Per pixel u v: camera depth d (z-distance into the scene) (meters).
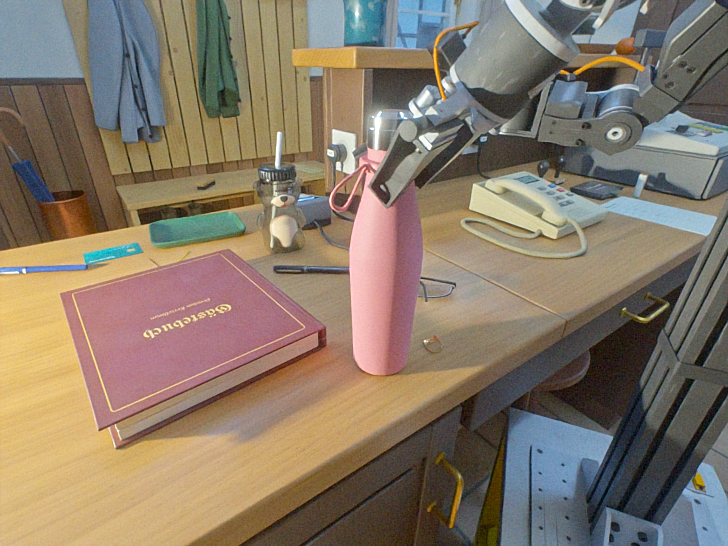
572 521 0.562
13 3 1.659
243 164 2.475
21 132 1.824
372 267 0.357
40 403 0.387
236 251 0.699
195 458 0.335
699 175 0.964
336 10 2.439
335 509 0.388
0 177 1.844
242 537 0.303
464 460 1.184
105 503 0.301
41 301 0.549
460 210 0.905
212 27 1.930
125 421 0.342
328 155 0.830
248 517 0.298
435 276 0.623
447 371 0.432
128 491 0.309
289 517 0.350
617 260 0.681
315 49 0.802
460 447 1.224
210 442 0.349
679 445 0.438
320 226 0.780
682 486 0.458
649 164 1.041
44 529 0.284
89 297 0.503
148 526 0.286
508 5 0.231
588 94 0.545
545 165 1.023
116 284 0.532
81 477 0.319
